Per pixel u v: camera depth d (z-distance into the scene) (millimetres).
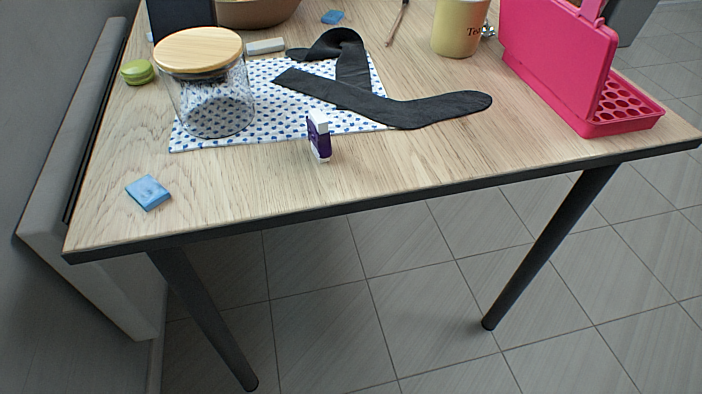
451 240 1271
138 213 400
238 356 784
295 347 1028
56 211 560
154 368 937
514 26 540
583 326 1071
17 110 608
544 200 1395
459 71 600
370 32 690
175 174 440
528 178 465
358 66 595
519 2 506
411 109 525
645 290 1148
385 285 1157
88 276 628
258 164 452
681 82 1962
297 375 980
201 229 390
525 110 530
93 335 715
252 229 409
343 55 601
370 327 1067
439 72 597
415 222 1322
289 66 598
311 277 1173
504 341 1042
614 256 1231
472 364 1000
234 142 472
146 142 478
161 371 977
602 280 1171
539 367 995
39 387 548
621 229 1306
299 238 1273
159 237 383
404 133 493
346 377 977
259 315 1089
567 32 434
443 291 1144
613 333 1057
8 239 540
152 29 504
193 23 502
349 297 1129
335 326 1069
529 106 537
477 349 1027
